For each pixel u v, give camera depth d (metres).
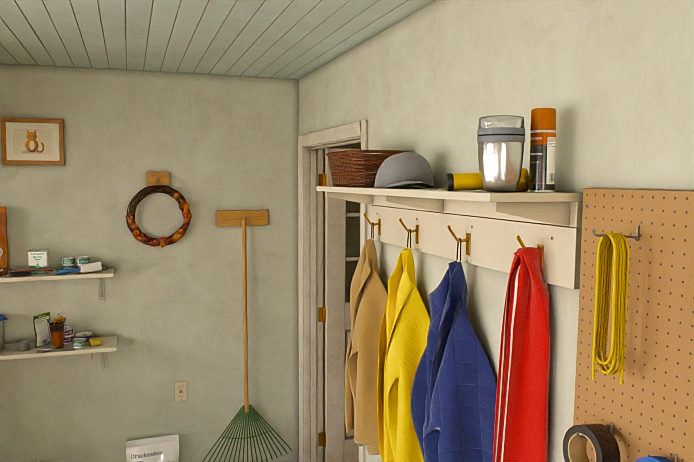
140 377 3.330
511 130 1.278
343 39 2.488
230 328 3.487
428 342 1.773
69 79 3.088
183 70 3.203
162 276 3.331
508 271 1.568
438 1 1.921
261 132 3.462
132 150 3.225
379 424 2.160
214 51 2.725
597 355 1.164
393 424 2.037
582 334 1.307
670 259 1.084
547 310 1.411
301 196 3.467
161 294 3.336
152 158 3.264
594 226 1.267
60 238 3.133
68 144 3.111
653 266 1.121
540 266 1.432
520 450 1.455
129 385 3.312
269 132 3.478
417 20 2.063
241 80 3.399
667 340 1.093
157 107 3.252
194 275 3.392
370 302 2.321
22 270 2.902
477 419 1.700
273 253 3.542
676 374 1.075
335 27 2.290
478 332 1.747
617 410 1.212
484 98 1.689
